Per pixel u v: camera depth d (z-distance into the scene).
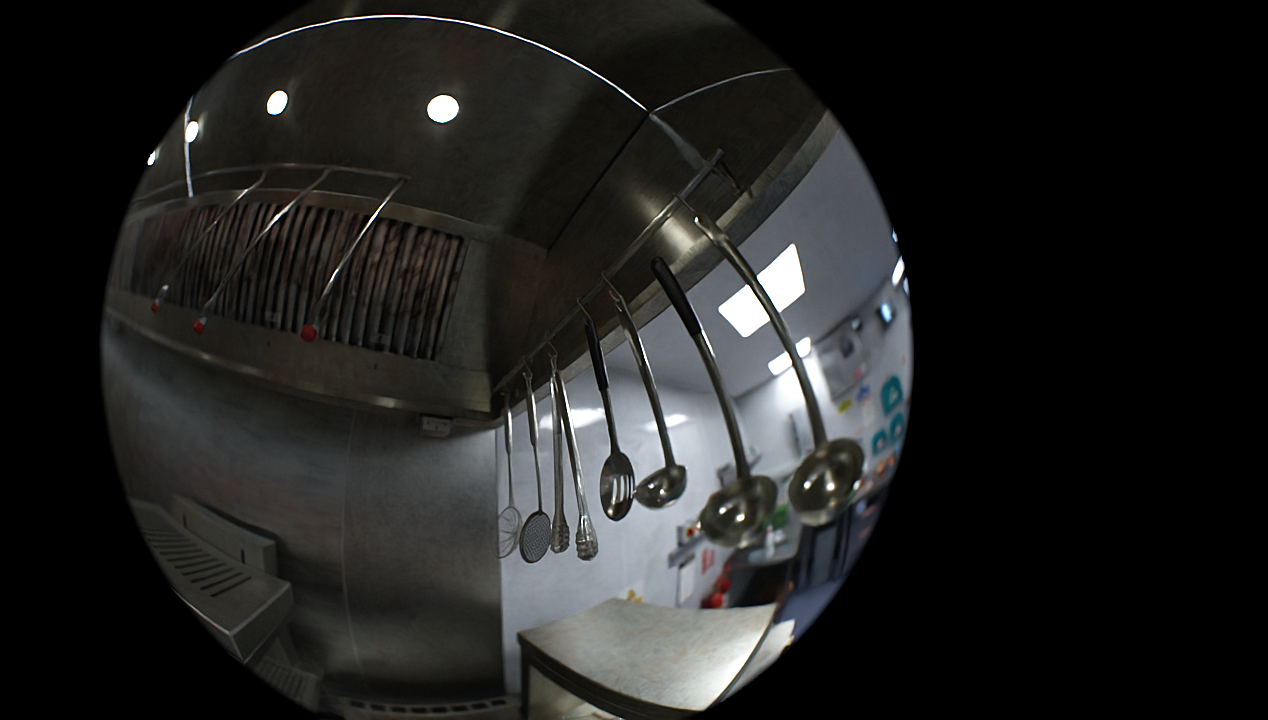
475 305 0.778
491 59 0.285
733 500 0.157
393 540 0.590
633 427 1.259
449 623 0.486
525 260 0.797
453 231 0.698
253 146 0.284
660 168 0.367
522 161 0.540
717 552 1.044
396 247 0.663
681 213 0.330
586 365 0.525
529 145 0.499
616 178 0.505
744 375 1.738
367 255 0.663
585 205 0.630
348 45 0.157
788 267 0.629
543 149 0.508
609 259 0.514
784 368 1.719
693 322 0.242
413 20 0.148
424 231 0.684
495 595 0.599
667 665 0.135
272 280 0.539
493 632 0.506
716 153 0.177
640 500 0.213
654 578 0.811
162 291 0.123
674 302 0.269
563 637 0.387
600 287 0.416
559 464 0.437
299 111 0.274
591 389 1.259
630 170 0.455
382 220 0.657
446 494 0.740
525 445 0.953
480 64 0.297
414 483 0.716
